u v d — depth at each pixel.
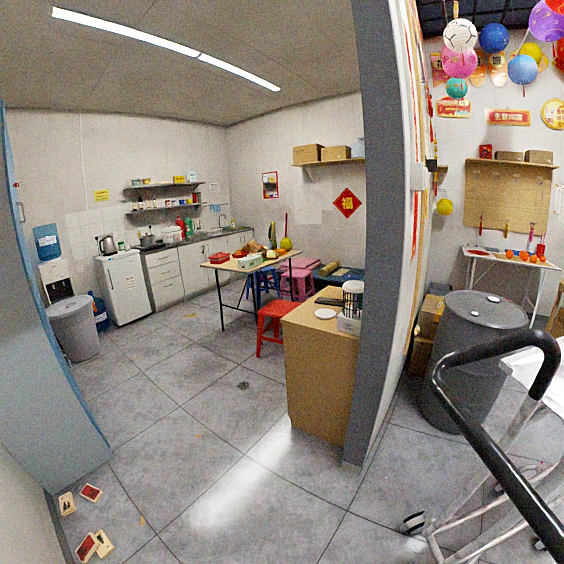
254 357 2.007
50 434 0.734
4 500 0.370
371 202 0.615
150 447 1.111
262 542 0.680
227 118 3.393
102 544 0.551
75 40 0.940
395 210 0.584
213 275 3.547
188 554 0.605
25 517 0.410
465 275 2.475
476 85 1.704
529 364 0.367
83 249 2.366
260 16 1.169
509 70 1.117
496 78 1.550
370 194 0.609
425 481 0.856
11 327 0.620
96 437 0.932
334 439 1.153
